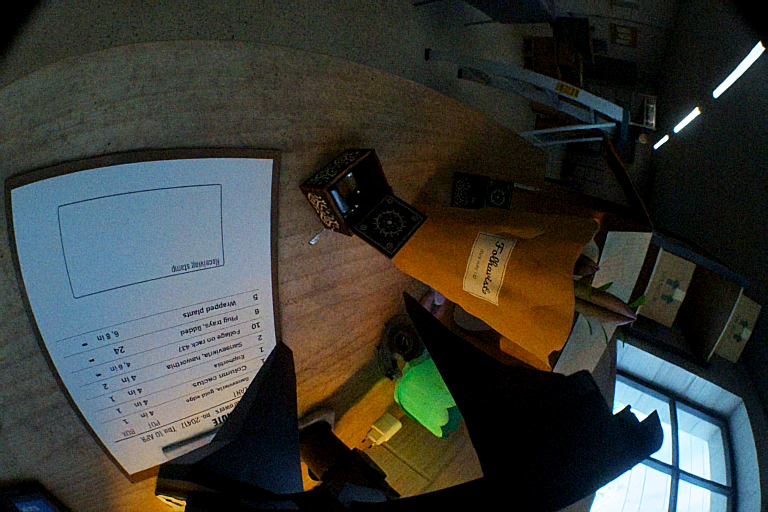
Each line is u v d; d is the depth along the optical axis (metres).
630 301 1.000
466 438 0.539
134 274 0.136
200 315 0.186
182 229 0.156
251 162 0.178
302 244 0.247
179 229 0.155
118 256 0.124
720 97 0.720
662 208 3.136
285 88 0.174
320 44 0.862
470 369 0.069
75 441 0.100
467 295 0.271
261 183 0.191
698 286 0.859
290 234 0.233
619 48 2.806
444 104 0.323
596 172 5.477
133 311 0.141
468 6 1.355
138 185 0.121
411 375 0.478
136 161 0.114
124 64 0.077
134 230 0.129
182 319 0.175
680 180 2.254
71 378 0.101
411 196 0.341
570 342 0.338
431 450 0.513
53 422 0.083
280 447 0.096
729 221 0.957
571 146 5.365
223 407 0.225
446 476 0.454
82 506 0.086
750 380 0.415
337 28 0.869
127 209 0.120
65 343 0.097
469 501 0.051
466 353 0.075
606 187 5.413
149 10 0.323
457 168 0.401
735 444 0.285
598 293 0.218
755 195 0.541
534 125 3.166
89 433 0.112
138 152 0.113
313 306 0.283
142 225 0.132
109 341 0.128
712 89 0.823
